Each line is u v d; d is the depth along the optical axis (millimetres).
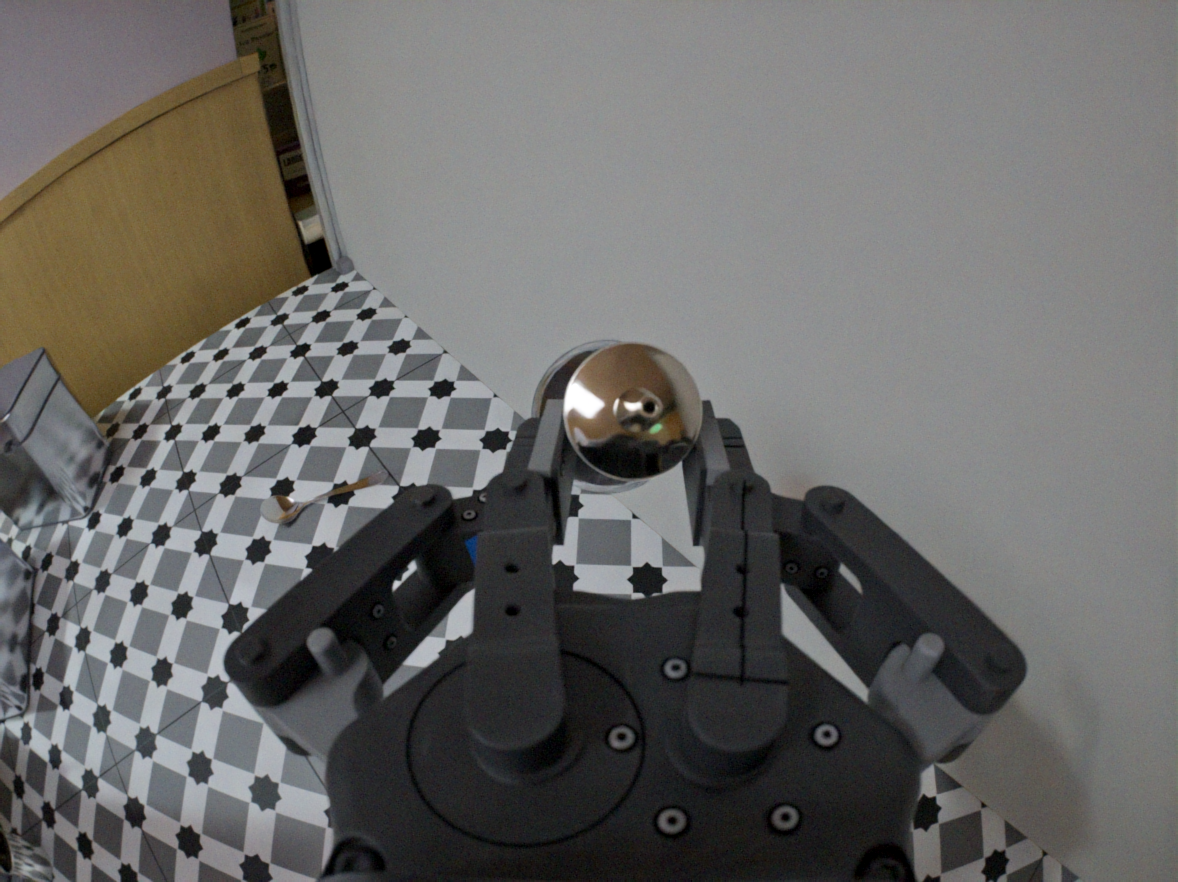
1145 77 83
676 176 321
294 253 1010
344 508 621
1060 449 211
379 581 91
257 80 706
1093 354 175
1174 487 155
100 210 612
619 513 625
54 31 306
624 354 123
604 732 65
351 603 85
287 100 1306
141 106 556
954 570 309
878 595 85
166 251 777
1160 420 153
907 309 252
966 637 70
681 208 334
